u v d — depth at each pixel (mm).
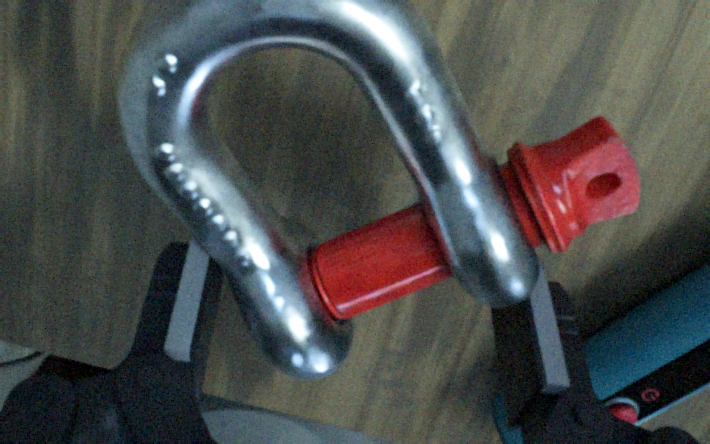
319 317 155
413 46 124
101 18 206
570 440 138
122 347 263
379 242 156
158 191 140
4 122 225
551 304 162
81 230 241
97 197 234
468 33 197
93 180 231
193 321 146
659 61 195
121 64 127
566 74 199
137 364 136
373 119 211
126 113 129
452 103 133
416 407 262
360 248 157
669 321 206
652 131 204
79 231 241
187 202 140
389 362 254
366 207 225
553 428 139
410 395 260
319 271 159
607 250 224
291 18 118
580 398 145
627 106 202
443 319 242
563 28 194
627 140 206
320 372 160
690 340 202
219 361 262
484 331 243
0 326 265
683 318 204
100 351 265
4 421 125
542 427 143
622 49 195
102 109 219
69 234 242
